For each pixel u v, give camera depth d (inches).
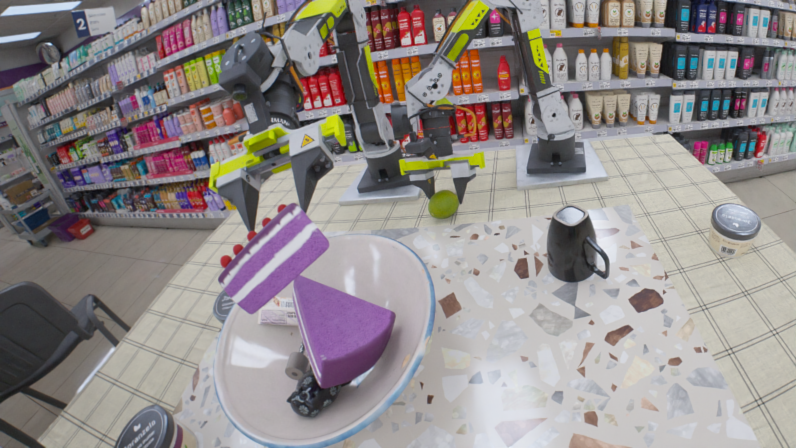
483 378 11.85
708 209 23.77
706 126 77.01
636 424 9.93
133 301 24.21
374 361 10.05
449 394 10.88
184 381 6.01
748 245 18.06
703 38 66.61
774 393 10.17
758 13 67.53
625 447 9.02
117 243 34.67
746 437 8.61
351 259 14.78
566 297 16.57
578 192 26.57
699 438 9.00
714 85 72.38
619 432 9.65
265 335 9.39
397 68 56.76
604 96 69.91
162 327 7.73
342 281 14.09
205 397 6.05
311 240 7.21
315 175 10.62
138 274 30.77
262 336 9.21
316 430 6.09
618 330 14.48
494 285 17.24
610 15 61.47
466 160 22.40
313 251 7.26
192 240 49.25
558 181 27.19
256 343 8.64
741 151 80.63
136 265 32.58
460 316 15.03
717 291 16.35
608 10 61.12
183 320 9.07
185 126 45.33
